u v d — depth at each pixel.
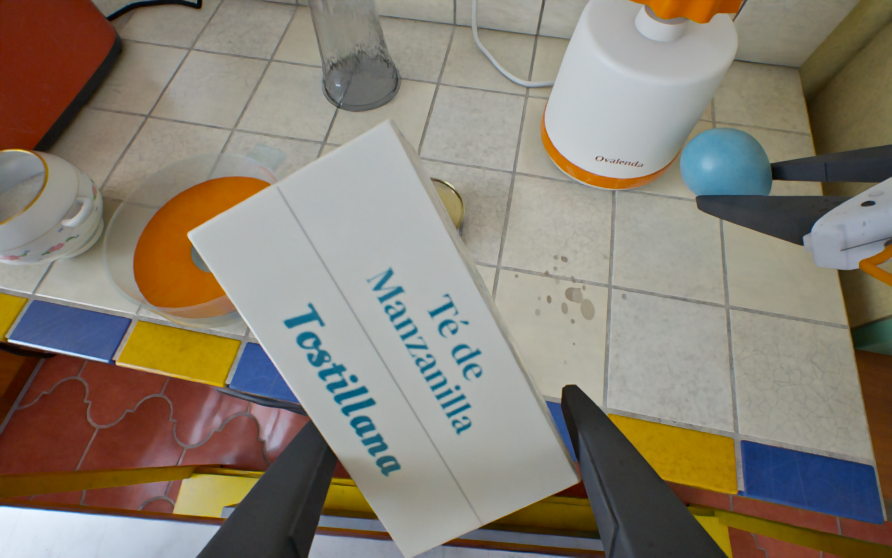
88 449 1.162
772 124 0.455
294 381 0.125
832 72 0.495
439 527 0.137
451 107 0.468
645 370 0.349
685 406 0.337
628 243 0.397
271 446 1.161
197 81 0.486
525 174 0.432
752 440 0.327
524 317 0.368
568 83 0.353
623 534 0.101
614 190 0.423
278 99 0.474
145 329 0.365
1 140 0.399
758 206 0.278
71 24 0.437
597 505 0.116
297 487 0.119
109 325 0.367
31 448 1.163
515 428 0.129
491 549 0.383
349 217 0.114
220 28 0.523
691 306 0.371
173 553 0.382
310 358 0.123
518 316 0.369
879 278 0.190
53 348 0.359
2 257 0.340
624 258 0.391
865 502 0.308
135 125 0.460
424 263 0.117
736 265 0.387
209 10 0.537
